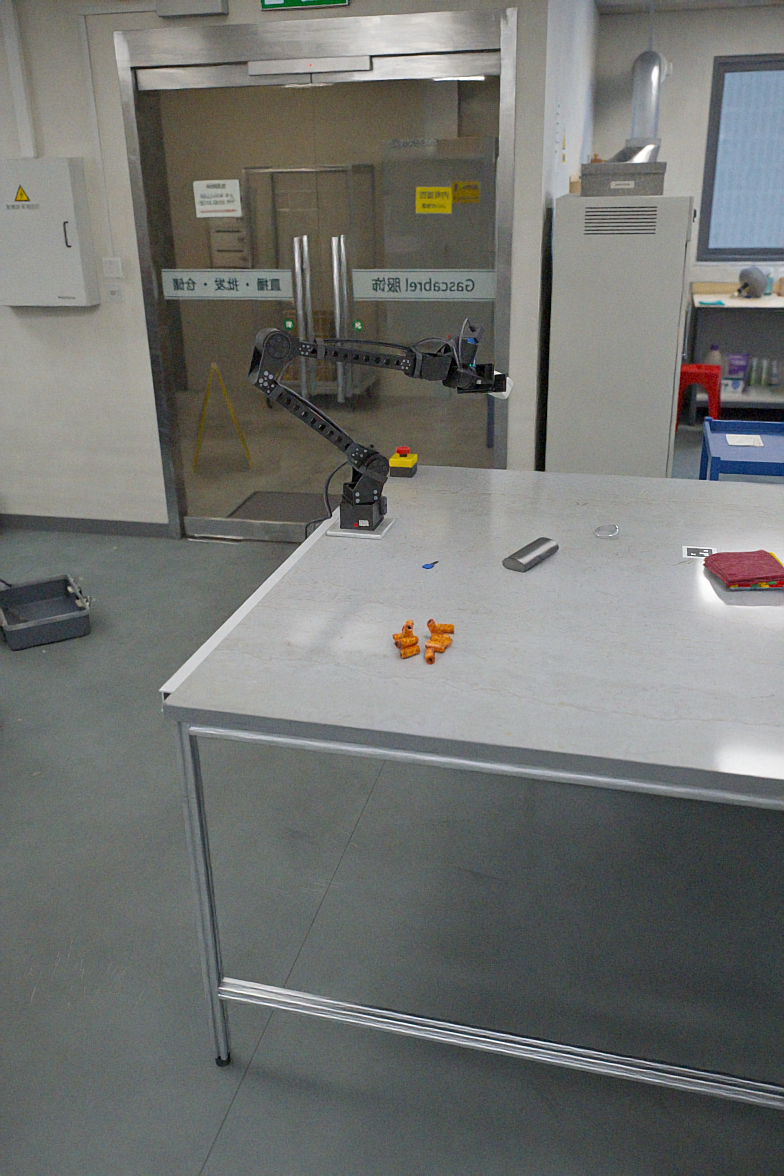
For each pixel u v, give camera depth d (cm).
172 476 490.4
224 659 190.4
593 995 223.6
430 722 167.3
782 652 187.7
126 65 422.2
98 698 354.2
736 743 159.1
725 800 154.9
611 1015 218.2
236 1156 189.3
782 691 174.1
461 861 267.3
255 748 321.5
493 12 382.5
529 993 224.5
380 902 253.3
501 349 429.5
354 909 251.1
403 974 230.6
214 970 198.0
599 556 234.9
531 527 254.4
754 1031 213.4
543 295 438.2
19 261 454.3
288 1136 192.9
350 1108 198.3
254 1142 191.9
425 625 202.2
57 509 514.0
